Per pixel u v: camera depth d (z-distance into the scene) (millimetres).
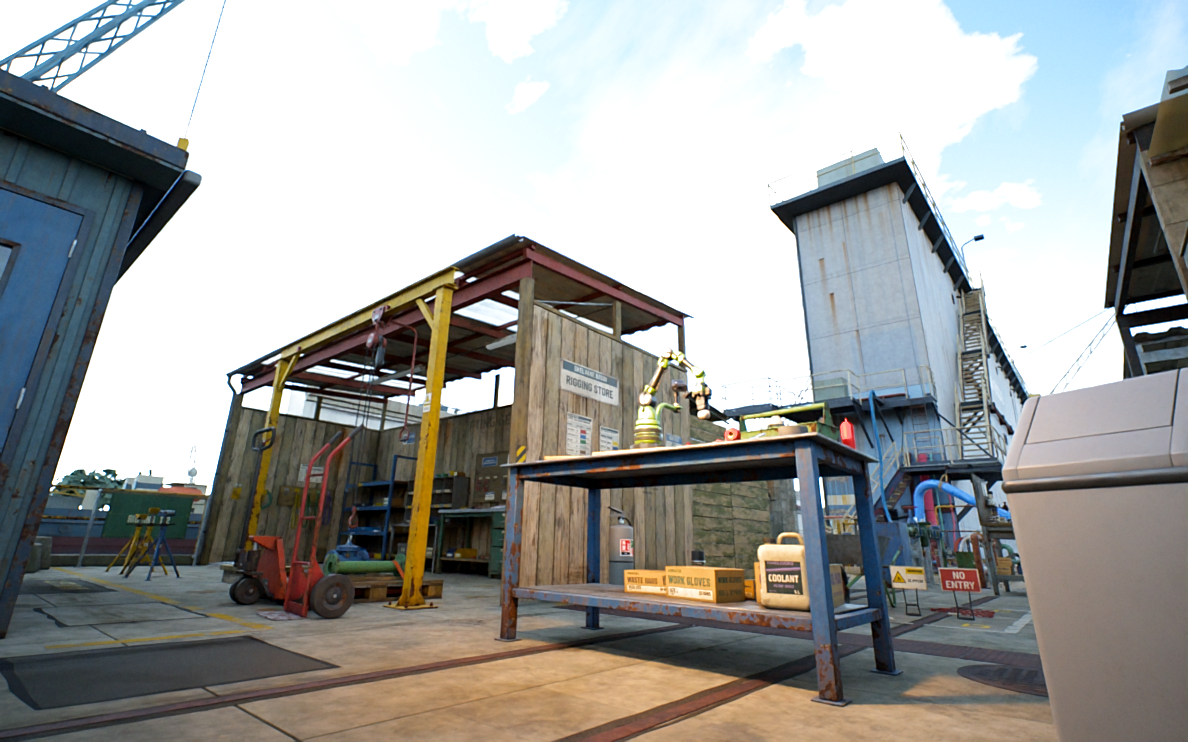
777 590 2128
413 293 5175
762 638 3065
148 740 1318
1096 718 1106
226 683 1838
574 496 5013
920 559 8630
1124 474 1120
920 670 2337
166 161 3070
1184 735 997
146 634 2692
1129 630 1082
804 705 1763
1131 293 5557
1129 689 1070
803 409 2397
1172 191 2917
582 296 6617
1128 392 1243
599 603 2478
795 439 2079
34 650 2268
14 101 2641
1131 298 5627
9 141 2826
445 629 3086
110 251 3053
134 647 2376
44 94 2722
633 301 6407
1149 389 1211
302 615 3351
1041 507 1243
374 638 2748
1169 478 1060
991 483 17660
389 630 3002
